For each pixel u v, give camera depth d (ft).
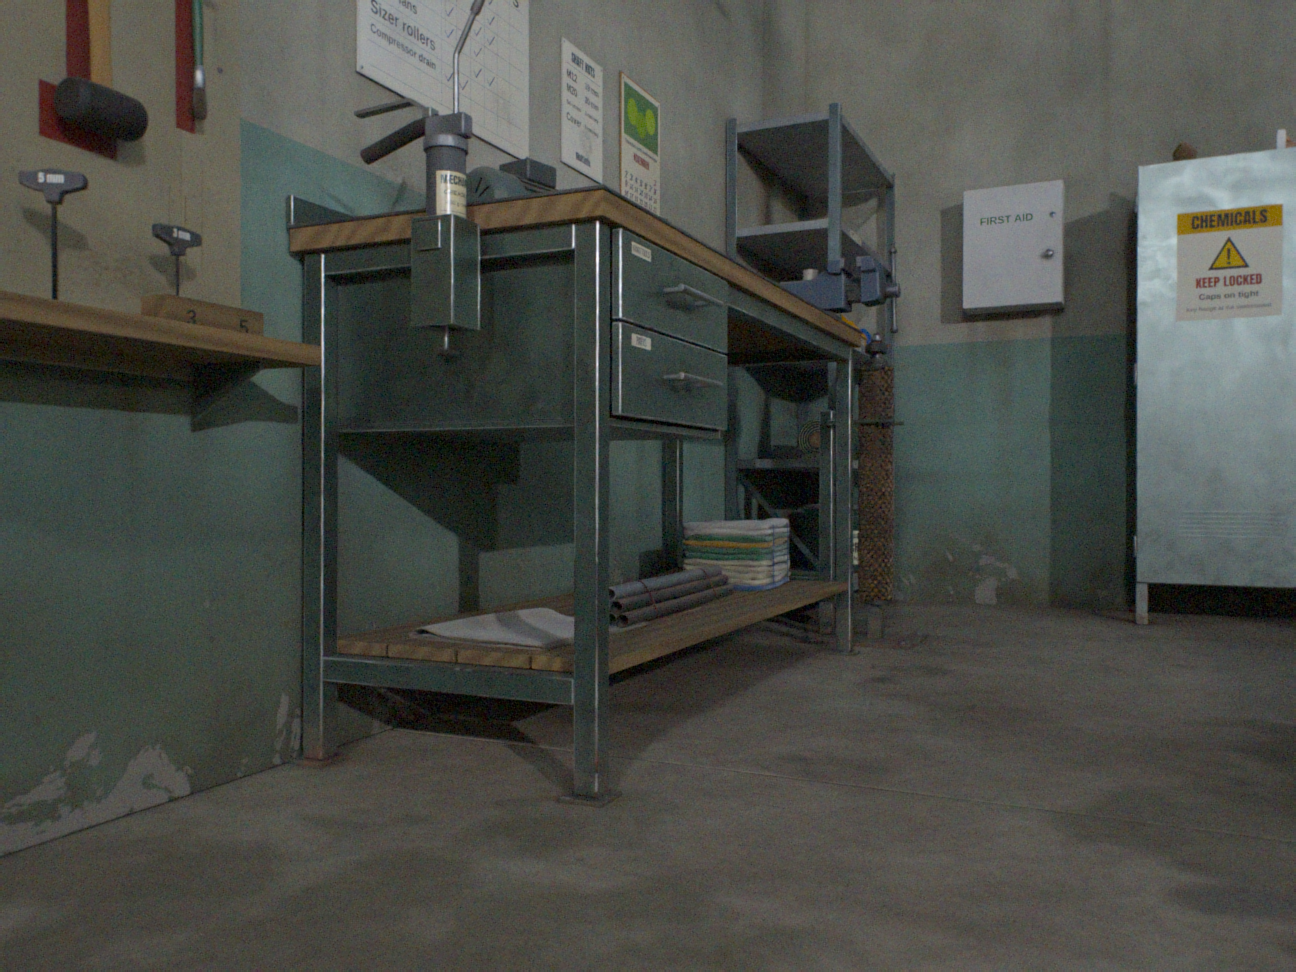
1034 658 9.509
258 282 5.695
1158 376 11.824
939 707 7.374
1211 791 5.387
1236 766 5.874
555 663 5.363
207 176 5.222
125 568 4.953
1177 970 3.398
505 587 7.916
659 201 10.412
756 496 11.982
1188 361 11.702
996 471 13.931
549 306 5.362
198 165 5.173
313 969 3.376
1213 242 11.607
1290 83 12.587
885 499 10.513
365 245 5.692
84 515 4.763
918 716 7.082
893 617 12.449
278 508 5.825
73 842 4.587
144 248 4.893
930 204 14.299
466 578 7.455
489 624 6.354
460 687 5.438
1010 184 13.874
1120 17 13.345
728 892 4.006
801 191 14.491
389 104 5.324
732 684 8.198
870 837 4.639
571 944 3.552
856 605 13.697
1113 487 13.348
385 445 6.650
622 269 5.236
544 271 5.374
